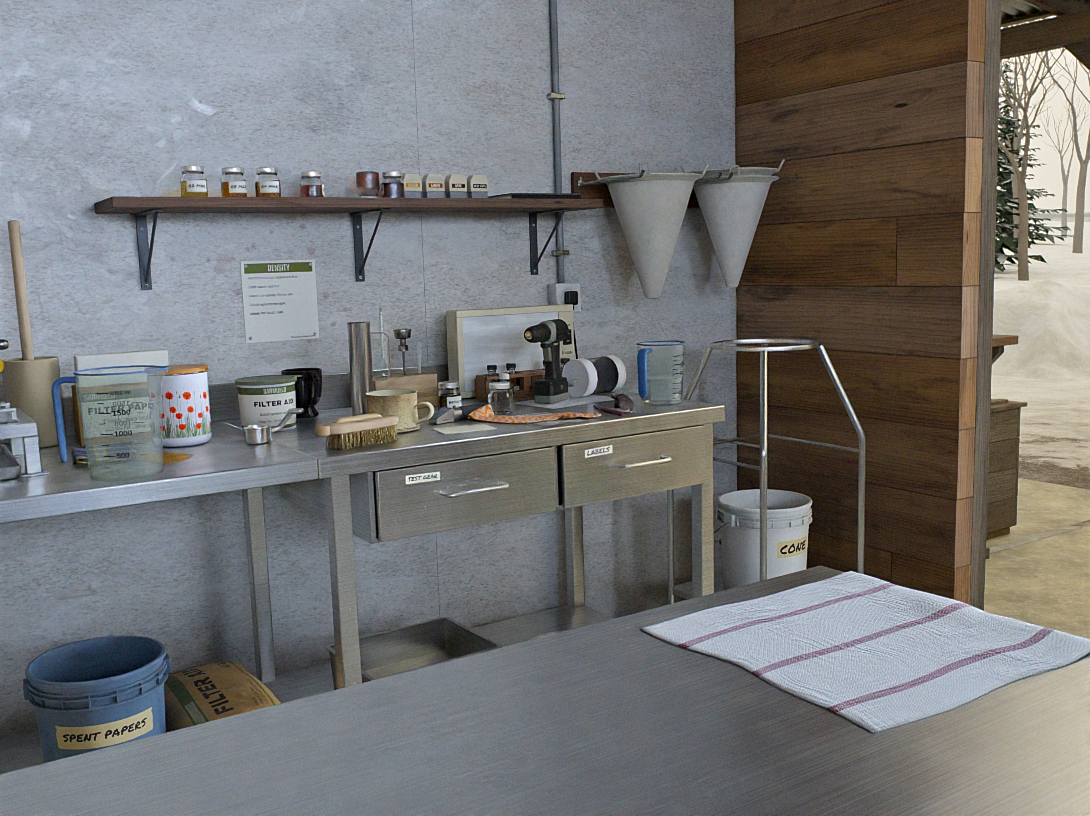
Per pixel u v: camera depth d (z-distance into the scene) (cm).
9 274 227.4
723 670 95.4
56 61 227.9
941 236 274.6
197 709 216.4
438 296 284.3
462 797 74.1
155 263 243.7
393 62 270.2
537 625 295.0
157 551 250.8
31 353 223.4
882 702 87.2
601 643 103.2
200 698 221.1
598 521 321.7
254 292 256.8
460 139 282.9
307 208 243.6
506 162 291.3
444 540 293.2
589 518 319.7
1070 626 341.1
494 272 292.9
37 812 73.5
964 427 277.8
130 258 240.6
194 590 256.6
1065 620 346.8
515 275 296.6
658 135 318.7
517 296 297.7
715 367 341.0
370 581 282.2
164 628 253.6
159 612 252.6
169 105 241.6
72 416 233.9
